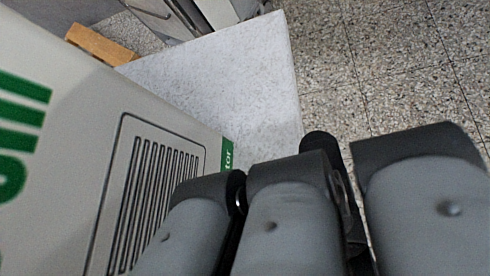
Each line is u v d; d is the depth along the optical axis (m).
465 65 0.797
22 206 0.058
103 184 0.078
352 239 0.084
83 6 1.621
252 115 0.190
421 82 0.833
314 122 0.936
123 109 0.088
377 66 0.905
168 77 0.239
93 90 0.078
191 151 0.129
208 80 0.218
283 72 0.191
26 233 0.058
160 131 0.107
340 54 0.975
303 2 1.118
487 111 0.740
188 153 0.127
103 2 1.601
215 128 0.200
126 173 0.087
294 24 1.102
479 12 0.826
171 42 1.218
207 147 0.147
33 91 0.062
